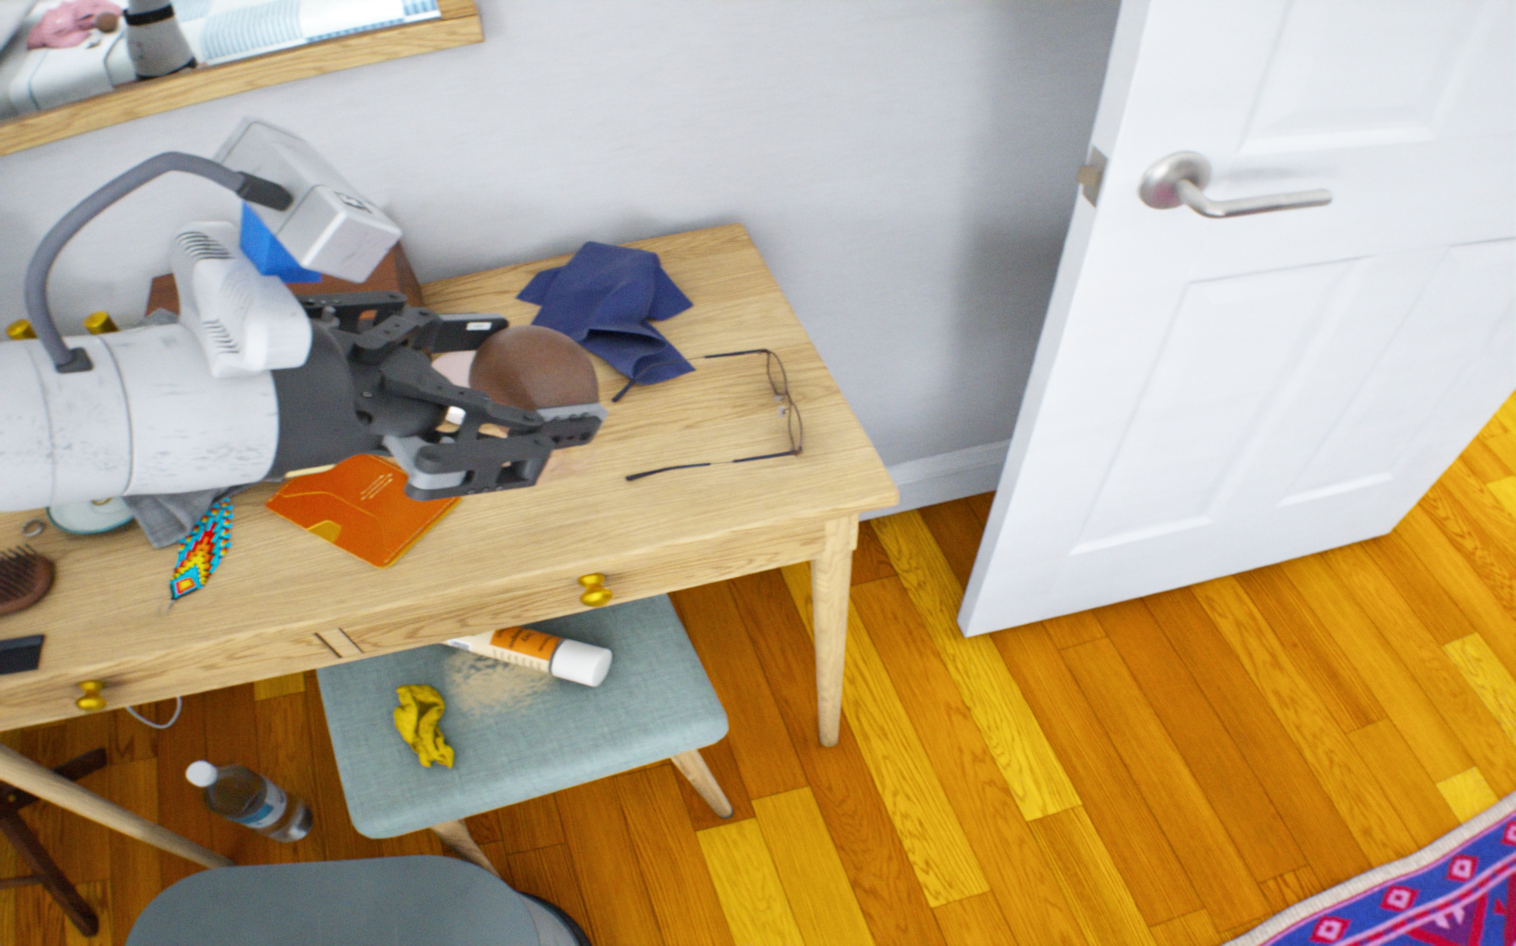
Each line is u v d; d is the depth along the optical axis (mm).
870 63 928
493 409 420
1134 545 1350
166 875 1278
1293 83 696
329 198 294
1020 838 1291
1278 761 1338
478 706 990
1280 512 1380
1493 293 1013
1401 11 645
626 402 866
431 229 965
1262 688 1418
